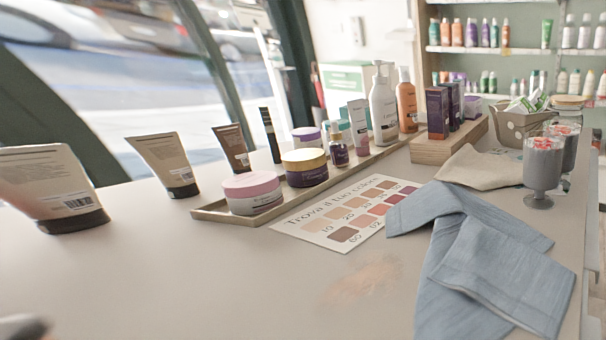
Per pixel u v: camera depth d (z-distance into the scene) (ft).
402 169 2.226
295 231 1.535
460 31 7.340
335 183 1.999
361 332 1.040
